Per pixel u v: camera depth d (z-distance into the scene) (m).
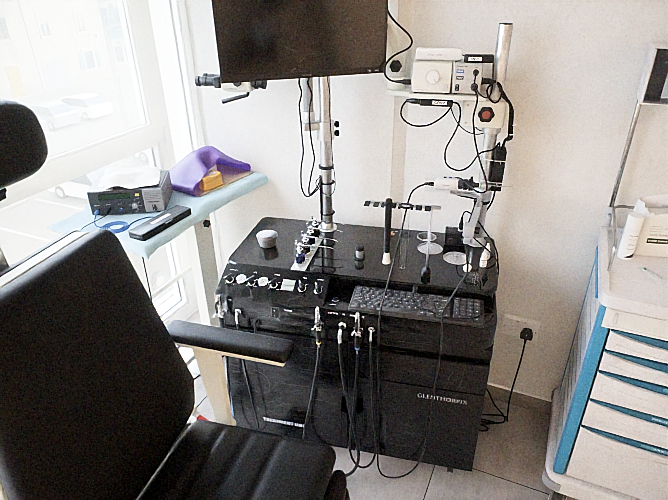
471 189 1.735
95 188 1.893
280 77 1.642
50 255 1.008
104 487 1.023
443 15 1.759
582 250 1.925
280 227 2.118
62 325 0.949
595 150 1.752
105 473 1.029
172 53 2.600
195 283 2.513
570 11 1.602
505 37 1.602
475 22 1.727
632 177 1.742
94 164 2.198
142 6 2.273
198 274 2.474
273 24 1.563
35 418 0.895
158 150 2.541
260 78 1.626
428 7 1.767
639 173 1.728
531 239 1.989
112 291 1.071
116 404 1.067
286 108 2.141
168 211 1.889
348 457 2.130
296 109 2.124
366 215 2.216
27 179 1.912
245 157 2.345
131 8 2.075
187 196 2.086
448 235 1.945
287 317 1.763
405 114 1.968
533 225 1.960
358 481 2.029
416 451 1.968
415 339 1.682
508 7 1.667
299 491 1.175
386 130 2.002
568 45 1.646
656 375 1.493
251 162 2.343
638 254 1.651
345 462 2.108
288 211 2.382
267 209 2.429
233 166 2.369
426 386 1.810
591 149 1.756
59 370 0.940
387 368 1.802
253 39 1.566
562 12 1.612
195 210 1.953
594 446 1.689
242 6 1.515
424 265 1.833
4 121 0.851
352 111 2.025
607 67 1.629
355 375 1.778
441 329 1.620
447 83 1.640
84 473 0.983
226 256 2.687
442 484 2.013
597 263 1.677
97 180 1.966
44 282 0.923
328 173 1.972
